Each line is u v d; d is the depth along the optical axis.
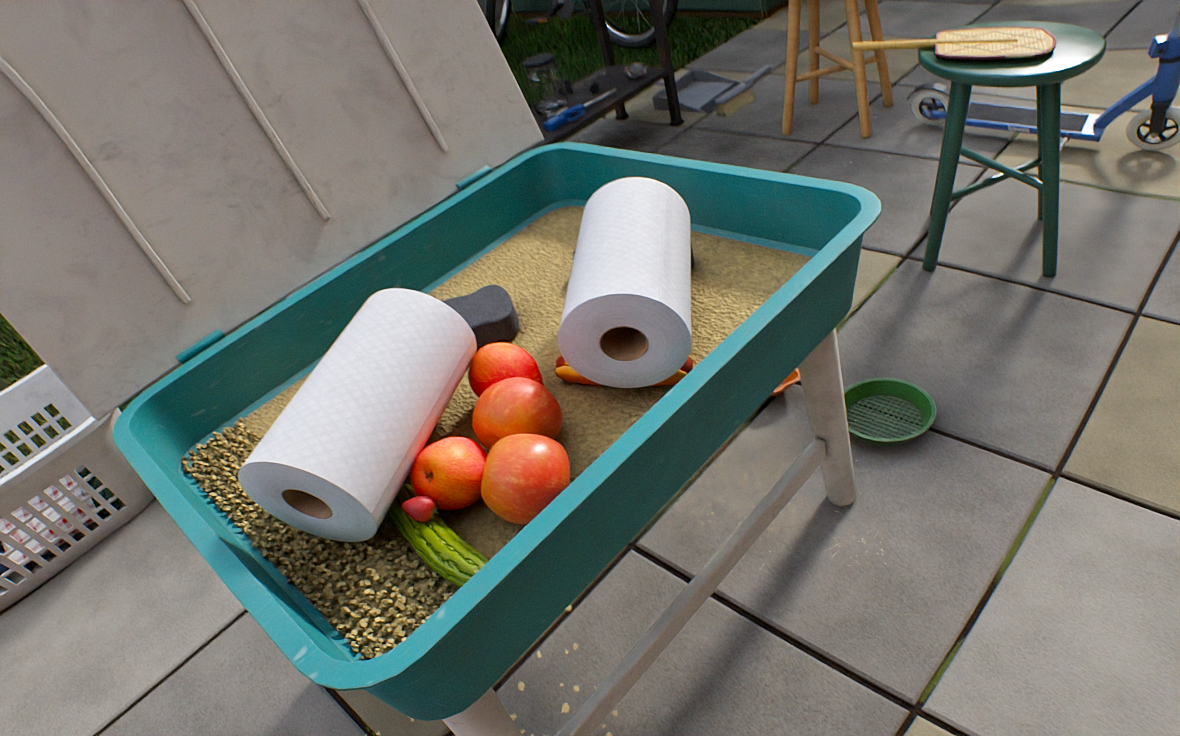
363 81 0.929
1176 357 1.172
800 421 1.266
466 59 1.015
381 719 1.015
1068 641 0.873
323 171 0.915
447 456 0.638
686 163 0.935
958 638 0.923
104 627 1.255
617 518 0.628
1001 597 0.943
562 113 2.075
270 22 0.843
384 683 0.501
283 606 0.544
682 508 1.179
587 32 3.459
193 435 0.848
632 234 0.712
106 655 1.204
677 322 0.655
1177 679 0.816
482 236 1.053
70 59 0.721
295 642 0.503
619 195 0.778
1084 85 1.993
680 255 0.725
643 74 2.217
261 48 0.842
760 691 0.929
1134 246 1.413
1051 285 1.382
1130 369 1.177
